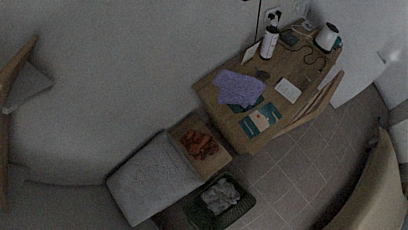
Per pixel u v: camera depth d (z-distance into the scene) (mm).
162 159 791
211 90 711
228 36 596
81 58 246
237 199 1140
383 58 292
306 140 1220
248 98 649
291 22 834
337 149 1108
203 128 939
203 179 825
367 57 496
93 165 622
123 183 744
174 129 966
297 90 640
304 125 1275
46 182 296
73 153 435
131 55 371
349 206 594
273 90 663
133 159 820
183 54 523
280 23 760
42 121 213
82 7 139
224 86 695
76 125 374
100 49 277
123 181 751
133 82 462
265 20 631
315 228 839
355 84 801
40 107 186
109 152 662
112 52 315
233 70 735
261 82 672
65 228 212
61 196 381
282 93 647
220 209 1082
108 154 668
